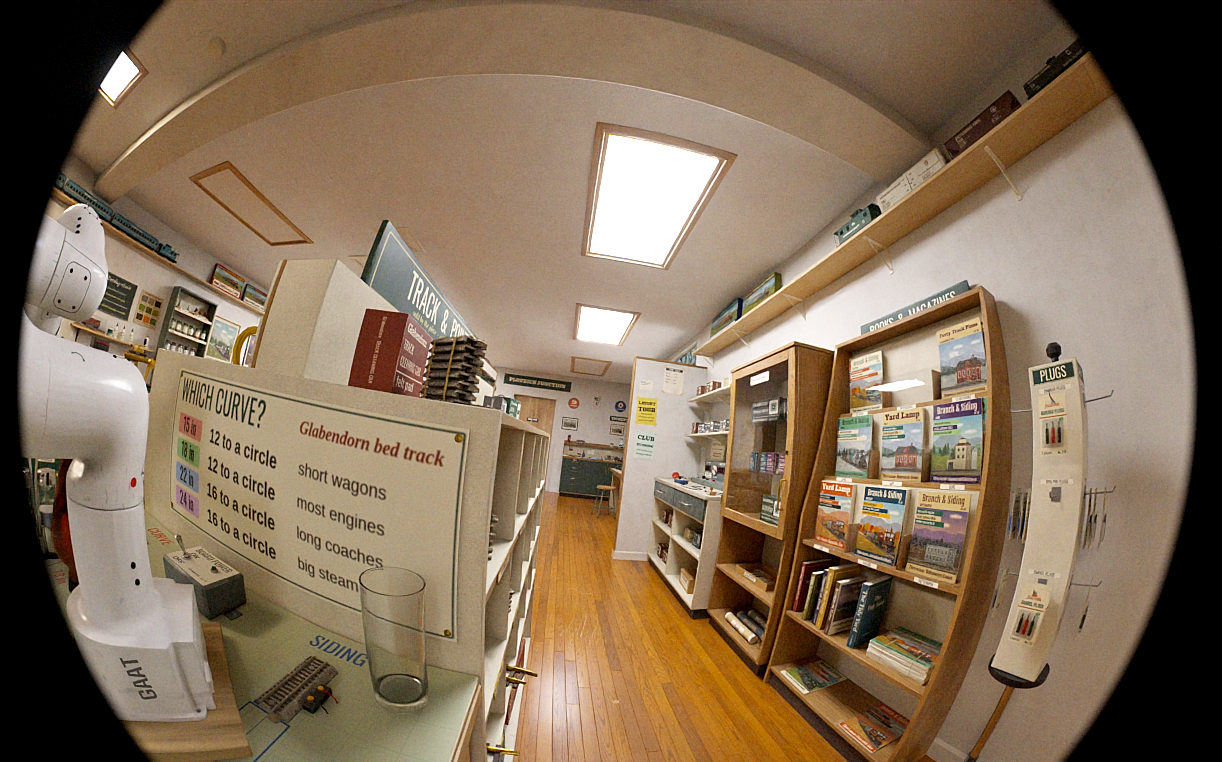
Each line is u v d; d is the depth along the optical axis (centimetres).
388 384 37.8
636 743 82.3
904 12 36.9
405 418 33.8
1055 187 30.8
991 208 61.8
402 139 136.1
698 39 71.9
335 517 30.6
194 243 182.0
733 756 71.3
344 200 182.2
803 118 93.3
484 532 33.2
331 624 28.0
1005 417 58.9
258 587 26.5
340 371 43.0
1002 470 55.8
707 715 97.9
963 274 81.5
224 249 212.4
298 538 29.2
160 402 26.3
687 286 294.0
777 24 65.7
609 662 140.7
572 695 110.4
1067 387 29.5
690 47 75.8
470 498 33.6
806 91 80.6
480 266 293.0
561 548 336.4
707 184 165.0
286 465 30.4
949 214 83.6
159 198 94.3
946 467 75.1
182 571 15.6
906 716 56.9
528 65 88.1
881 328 117.8
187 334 195.8
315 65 63.6
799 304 204.9
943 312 87.5
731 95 92.9
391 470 32.6
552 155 156.8
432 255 273.0
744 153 137.1
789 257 218.1
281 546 28.4
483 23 67.5
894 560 80.9
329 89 78.7
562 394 767.0
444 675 27.9
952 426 75.7
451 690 25.7
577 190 185.7
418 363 46.4
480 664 30.3
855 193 138.8
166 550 18.8
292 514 29.5
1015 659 23.0
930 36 39.4
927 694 42.5
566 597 218.0
